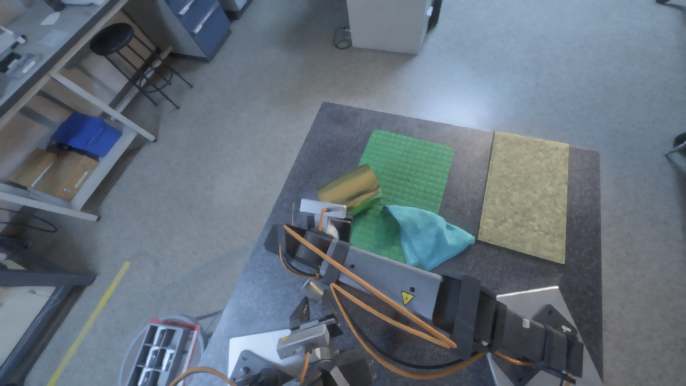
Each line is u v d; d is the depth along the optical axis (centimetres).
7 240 189.5
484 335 31.7
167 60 275.2
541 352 39.4
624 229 147.9
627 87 184.8
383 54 233.1
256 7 292.4
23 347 153.3
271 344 61.6
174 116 238.5
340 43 247.4
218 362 63.2
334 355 47.9
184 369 91.0
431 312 29.6
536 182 69.8
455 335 26.8
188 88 251.9
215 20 251.5
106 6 169.0
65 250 195.5
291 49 254.0
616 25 209.1
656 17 206.7
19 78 145.3
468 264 64.3
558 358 40.2
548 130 179.8
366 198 64.8
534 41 214.4
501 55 213.3
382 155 80.3
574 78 194.2
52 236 202.5
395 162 78.6
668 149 162.8
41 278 151.8
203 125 228.6
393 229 70.3
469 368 55.8
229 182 199.8
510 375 52.3
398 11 197.7
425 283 31.4
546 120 183.2
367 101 213.4
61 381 157.3
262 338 62.5
